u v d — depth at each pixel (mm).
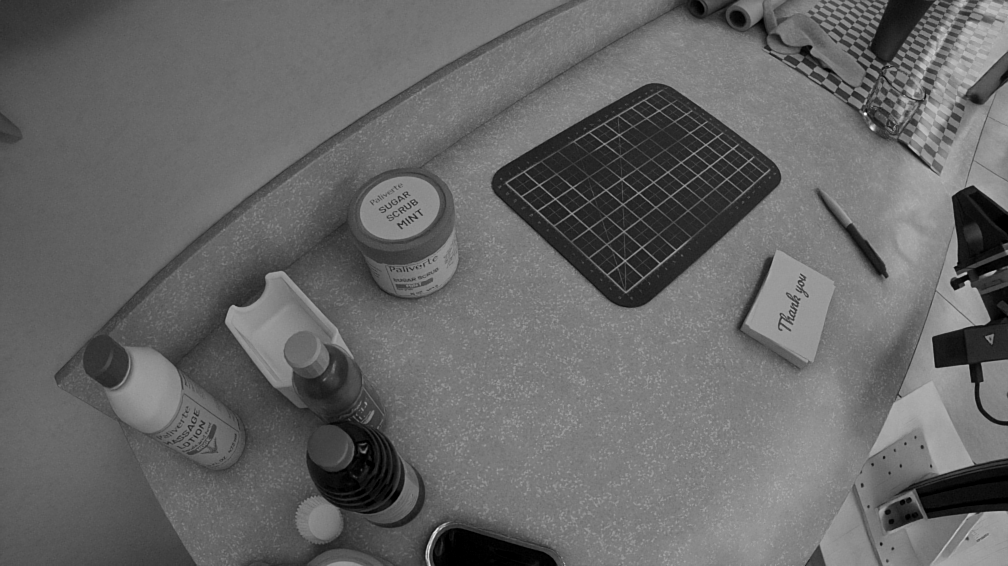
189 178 385
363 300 507
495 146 607
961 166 615
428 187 466
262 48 363
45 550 456
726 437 432
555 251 532
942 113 681
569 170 583
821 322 469
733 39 739
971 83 736
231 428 409
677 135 613
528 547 377
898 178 593
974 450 1220
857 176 591
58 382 352
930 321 1463
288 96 416
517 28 570
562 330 488
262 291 514
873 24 824
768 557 374
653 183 573
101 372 265
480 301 505
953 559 692
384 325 493
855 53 753
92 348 272
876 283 508
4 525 397
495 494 415
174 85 320
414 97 511
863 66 733
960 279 424
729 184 574
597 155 595
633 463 425
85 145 285
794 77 695
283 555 384
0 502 379
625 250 528
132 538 577
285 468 423
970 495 582
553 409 451
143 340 417
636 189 569
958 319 1462
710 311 495
